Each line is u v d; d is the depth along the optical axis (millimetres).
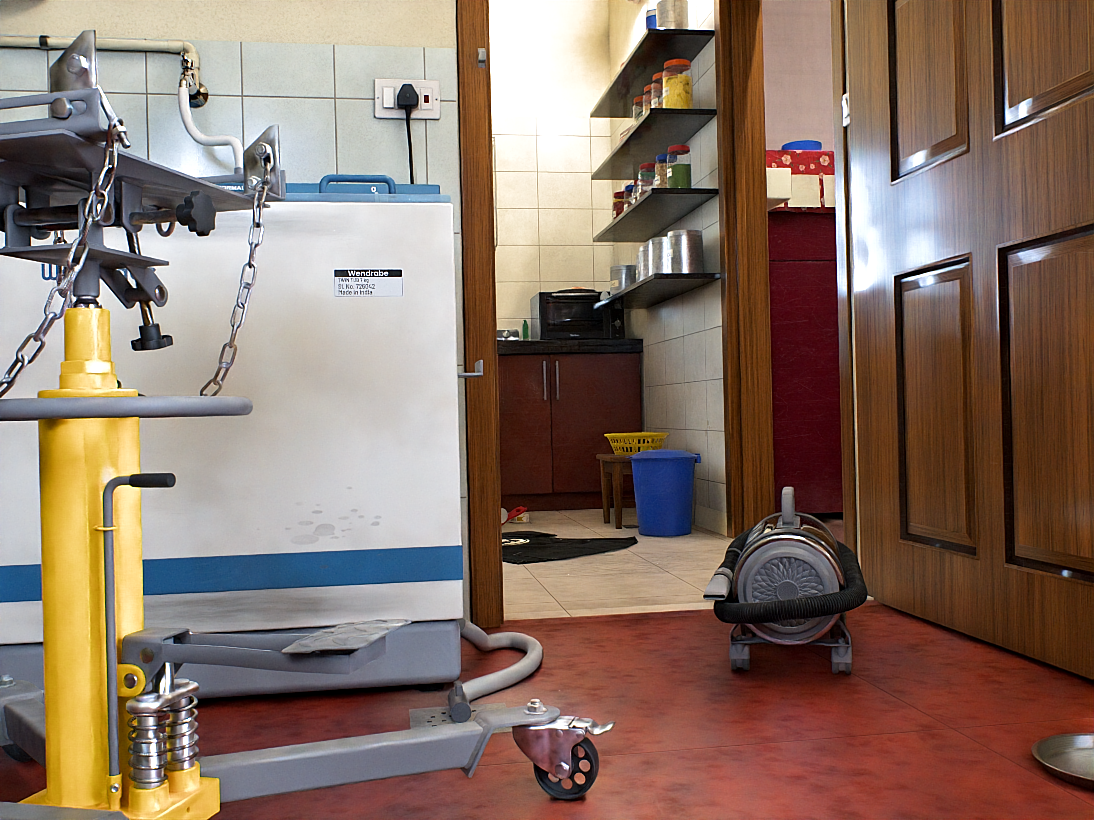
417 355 1814
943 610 2226
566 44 5722
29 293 1712
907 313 2346
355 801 1326
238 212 1766
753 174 3901
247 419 1767
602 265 5742
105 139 960
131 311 1738
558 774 1297
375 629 1044
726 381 3904
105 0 2255
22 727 1382
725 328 3900
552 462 5106
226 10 2296
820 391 4397
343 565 1790
